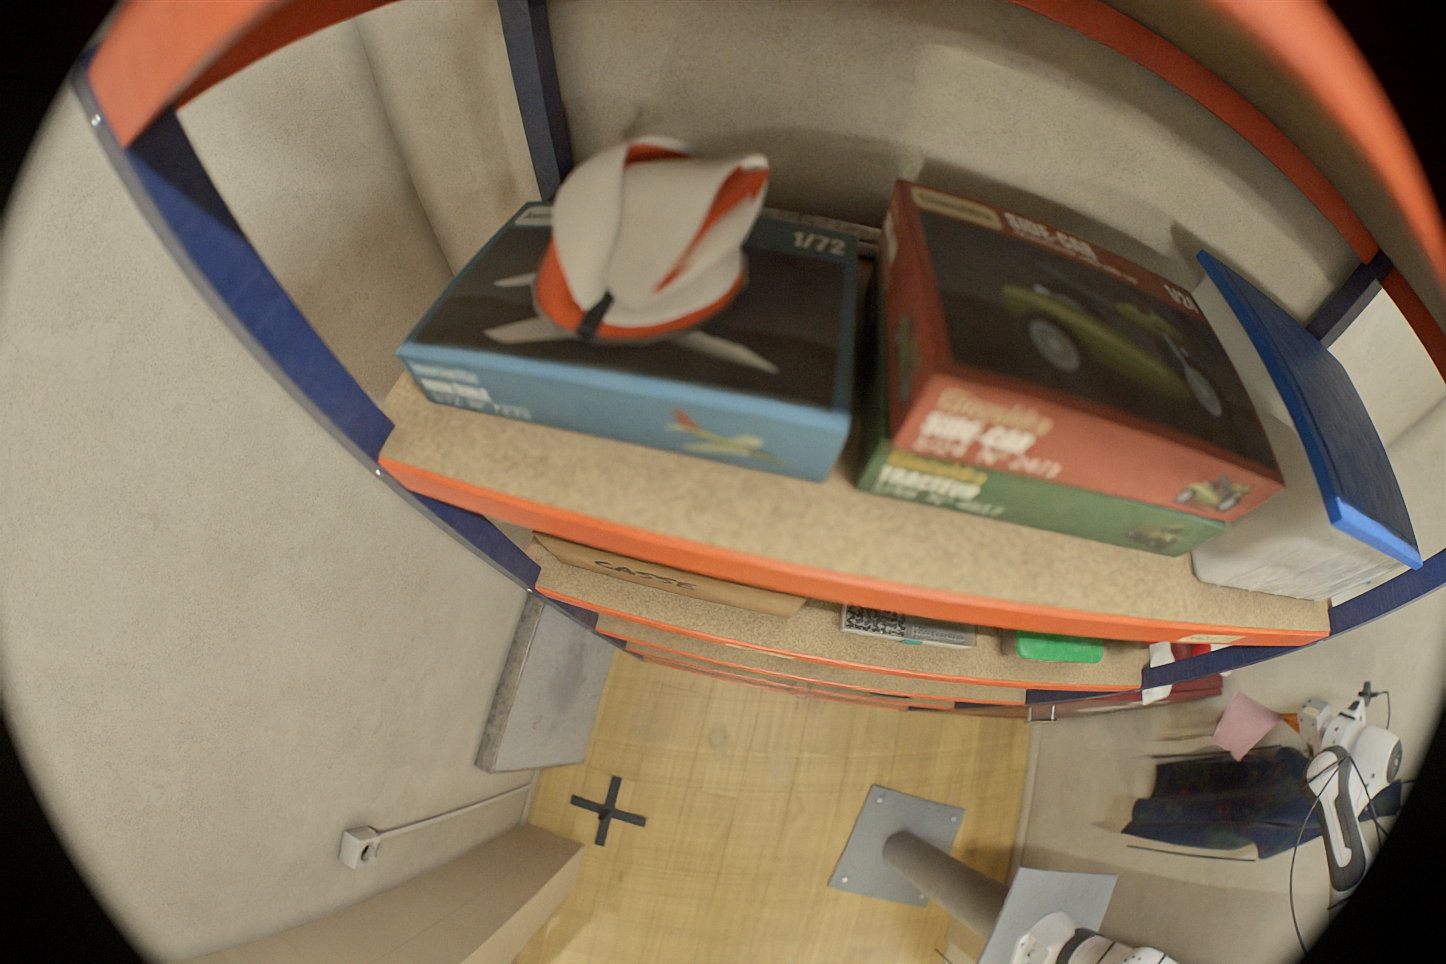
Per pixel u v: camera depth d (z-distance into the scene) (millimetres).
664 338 257
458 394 286
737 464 282
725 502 273
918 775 1420
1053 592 243
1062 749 1230
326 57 258
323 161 333
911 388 201
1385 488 110
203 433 280
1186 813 524
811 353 255
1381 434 259
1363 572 254
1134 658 535
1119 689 527
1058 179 329
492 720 1009
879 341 280
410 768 681
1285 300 270
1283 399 158
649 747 1488
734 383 243
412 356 255
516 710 1055
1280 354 168
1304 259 215
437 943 449
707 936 1099
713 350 255
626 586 611
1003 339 186
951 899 766
